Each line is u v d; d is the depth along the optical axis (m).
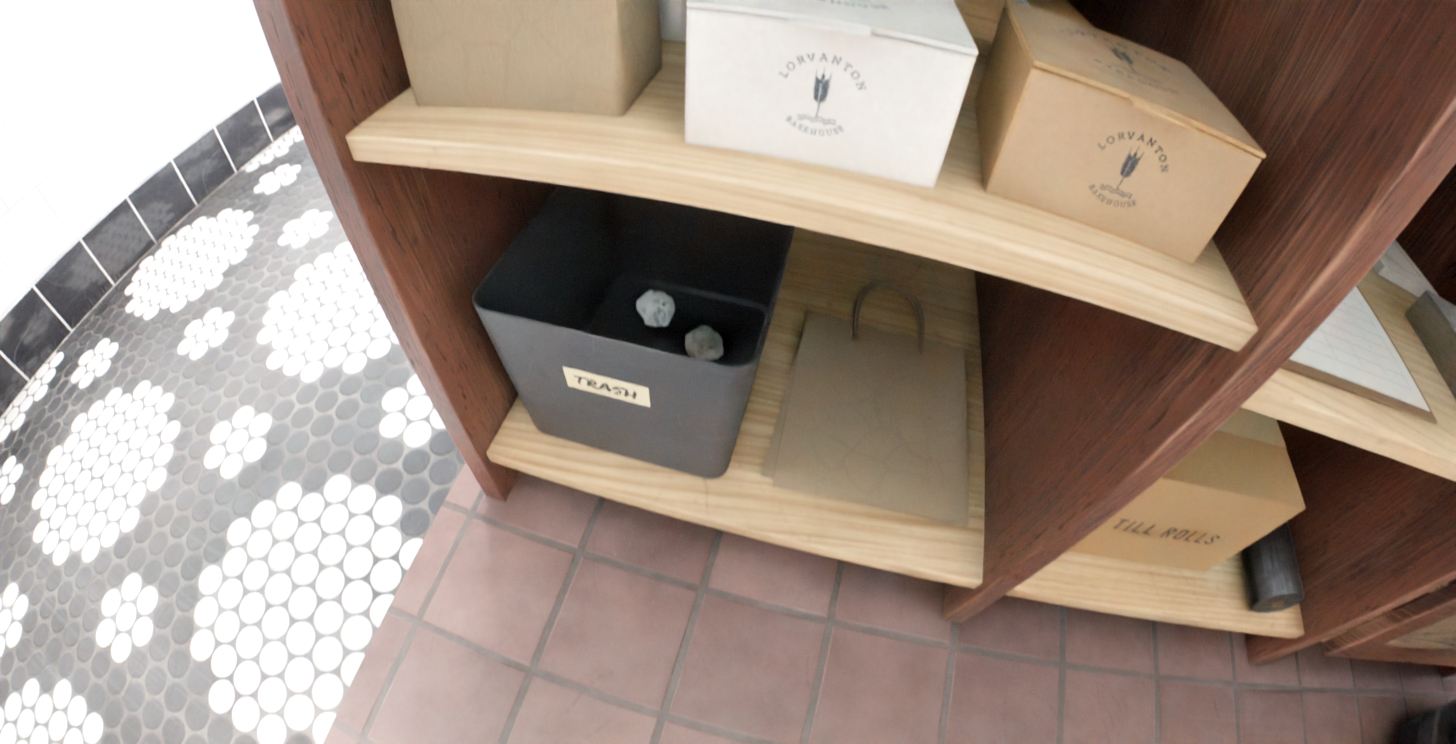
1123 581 0.525
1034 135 0.246
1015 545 0.485
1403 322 0.311
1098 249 0.256
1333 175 0.174
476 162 0.305
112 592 0.555
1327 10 0.165
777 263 0.707
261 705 0.507
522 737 0.525
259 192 1.161
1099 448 0.382
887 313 0.771
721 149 0.293
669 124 0.310
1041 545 0.435
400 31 0.290
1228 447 0.437
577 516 0.691
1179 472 0.421
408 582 0.624
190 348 0.843
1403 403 0.245
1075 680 0.556
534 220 0.547
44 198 0.734
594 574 0.646
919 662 0.583
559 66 0.296
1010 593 0.537
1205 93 0.237
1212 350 0.267
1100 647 0.579
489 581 0.633
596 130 0.304
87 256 0.869
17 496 0.617
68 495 0.635
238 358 0.831
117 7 0.744
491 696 0.549
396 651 0.570
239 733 0.481
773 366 0.706
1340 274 0.176
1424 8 0.107
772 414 0.661
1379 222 0.150
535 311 0.591
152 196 1.001
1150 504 0.450
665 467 0.607
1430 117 0.114
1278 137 0.215
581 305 0.703
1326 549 0.463
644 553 0.665
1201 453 0.433
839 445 0.632
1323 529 0.477
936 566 0.546
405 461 0.728
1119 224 0.260
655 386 0.482
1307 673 0.511
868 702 0.557
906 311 0.775
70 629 0.508
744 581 0.646
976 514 0.583
